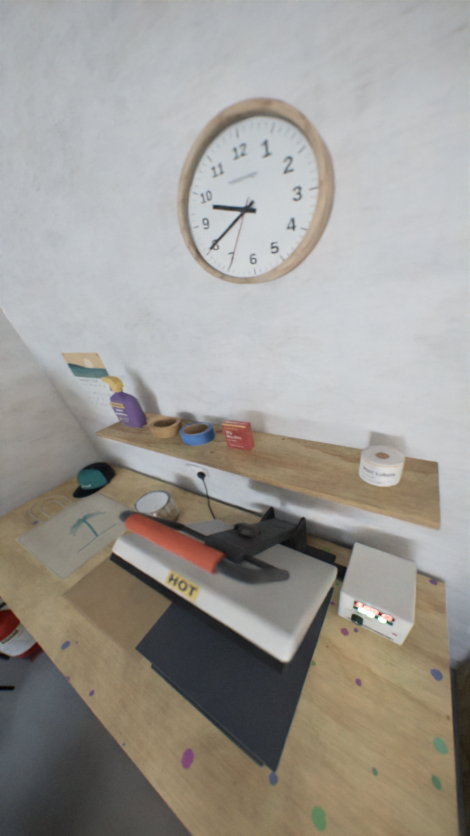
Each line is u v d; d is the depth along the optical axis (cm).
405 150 35.8
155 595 85.9
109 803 87.6
